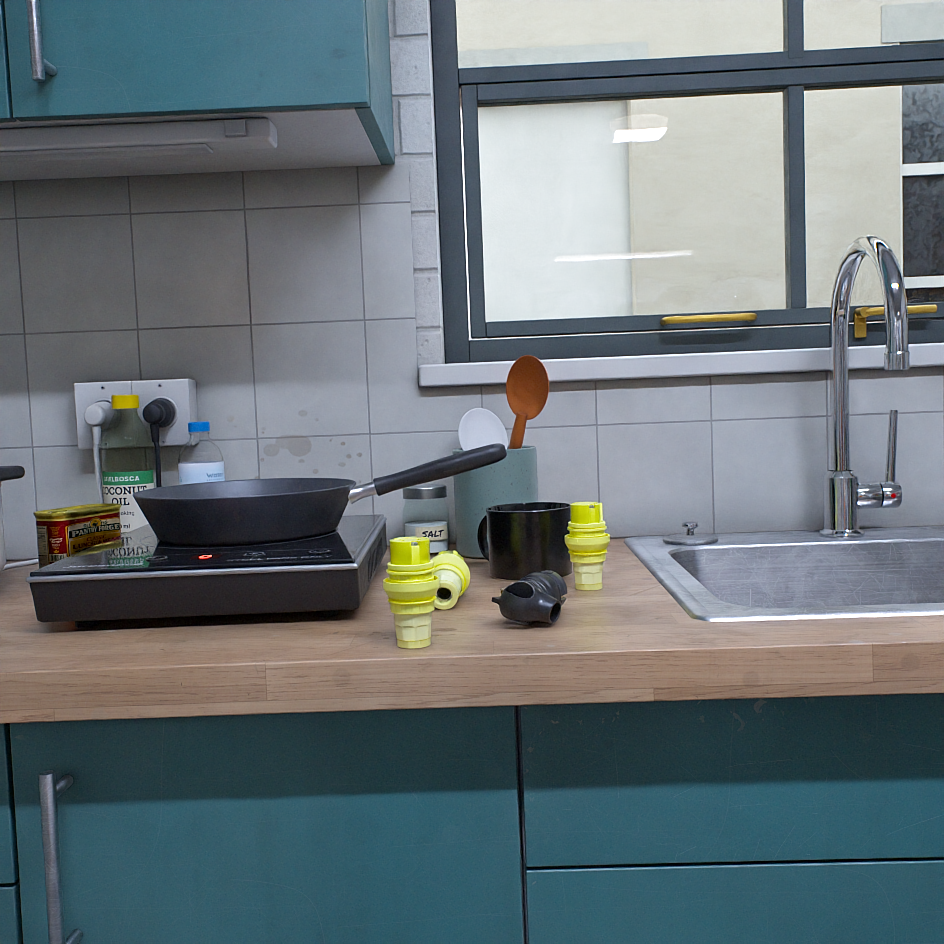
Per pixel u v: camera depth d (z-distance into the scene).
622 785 0.867
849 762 0.861
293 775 0.872
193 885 0.881
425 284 1.420
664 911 0.873
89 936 0.886
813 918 0.870
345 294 1.415
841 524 1.337
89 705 0.831
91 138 1.148
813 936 0.871
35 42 1.070
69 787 0.878
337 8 1.103
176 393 1.393
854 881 0.867
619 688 0.821
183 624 0.983
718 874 0.870
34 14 1.068
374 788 0.872
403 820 0.873
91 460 1.439
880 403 1.409
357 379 1.423
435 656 0.824
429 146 1.407
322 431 1.428
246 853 0.878
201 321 1.422
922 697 0.856
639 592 1.048
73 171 1.374
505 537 1.134
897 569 1.307
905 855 0.865
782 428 1.414
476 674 0.822
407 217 1.406
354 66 1.106
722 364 1.393
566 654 0.820
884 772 0.861
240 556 0.994
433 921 0.878
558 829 0.870
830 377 1.343
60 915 0.842
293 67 1.108
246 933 0.883
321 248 1.412
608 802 0.868
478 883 0.875
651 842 0.869
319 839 0.876
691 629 0.881
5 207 1.418
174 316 1.423
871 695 0.857
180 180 1.410
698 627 0.887
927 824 0.863
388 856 0.875
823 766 0.862
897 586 1.307
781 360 1.391
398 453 1.428
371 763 0.870
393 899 0.878
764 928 0.872
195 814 0.877
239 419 1.430
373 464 1.430
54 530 1.222
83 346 1.428
